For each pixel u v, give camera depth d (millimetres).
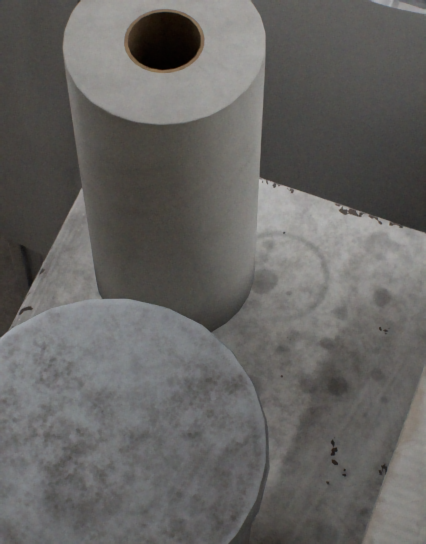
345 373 1000
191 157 813
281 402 990
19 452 765
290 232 1056
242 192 884
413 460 851
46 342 797
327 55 1131
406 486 843
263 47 807
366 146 1211
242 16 818
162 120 783
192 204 858
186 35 833
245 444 767
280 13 1117
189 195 848
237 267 963
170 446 767
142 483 756
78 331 800
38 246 1644
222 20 817
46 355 793
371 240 1053
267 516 949
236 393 782
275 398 991
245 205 904
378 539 827
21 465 761
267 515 949
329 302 1028
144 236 890
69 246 1050
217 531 743
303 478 962
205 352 794
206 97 790
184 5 822
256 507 755
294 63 1162
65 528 744
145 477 758
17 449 765
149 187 839
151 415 775
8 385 784
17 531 743
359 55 1112
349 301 1028
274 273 1039
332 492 957
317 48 1131
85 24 815
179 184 836
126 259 926
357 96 1157
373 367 1003
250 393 782
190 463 762
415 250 1049
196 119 783
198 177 834
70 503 751
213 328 1012
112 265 949
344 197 1290
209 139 804
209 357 792
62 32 1254
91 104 791
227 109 790
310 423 982
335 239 1053
